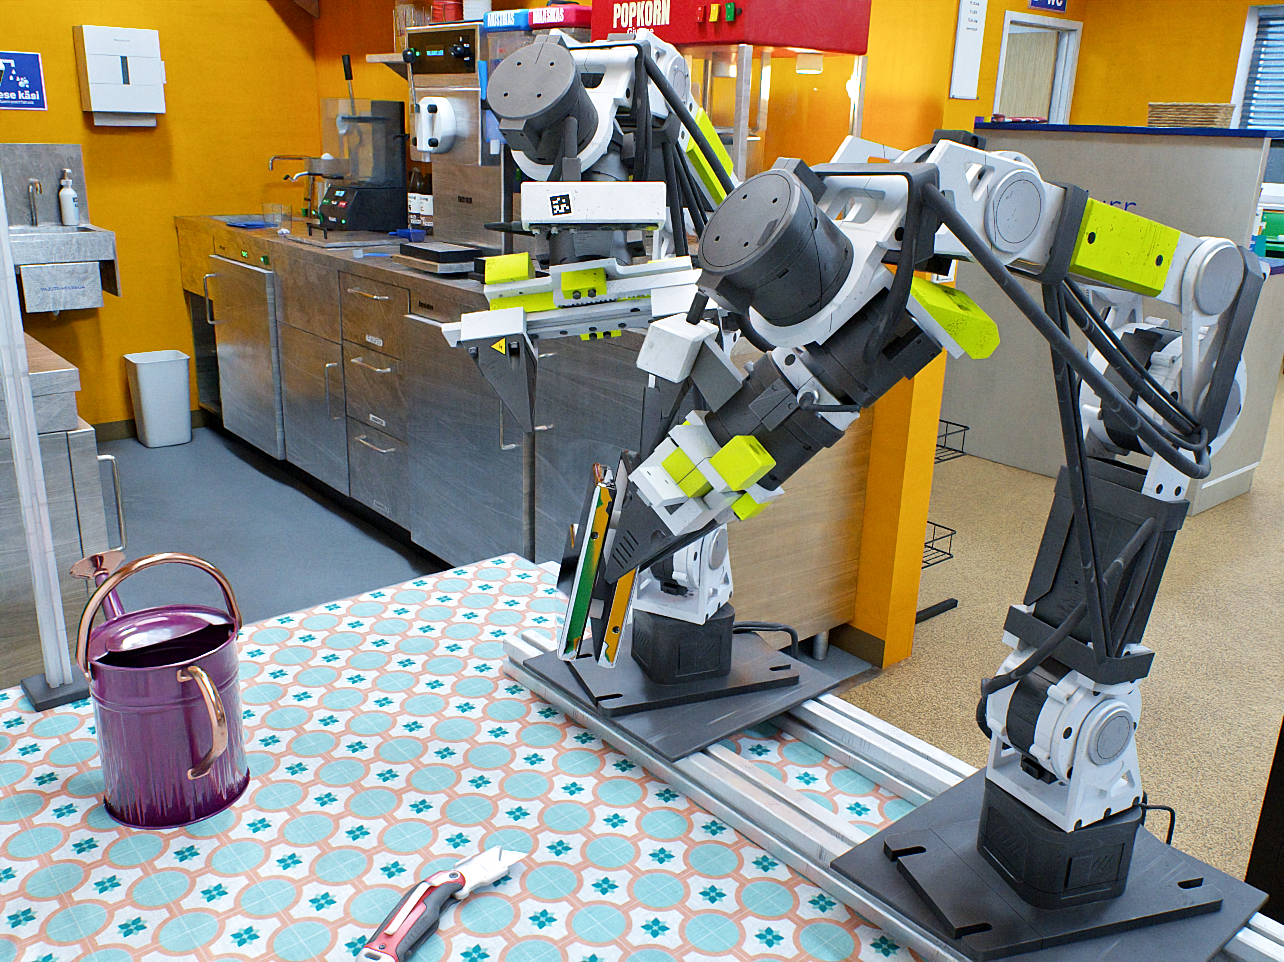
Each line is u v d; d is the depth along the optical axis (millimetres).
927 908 782
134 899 833
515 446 2758
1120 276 614
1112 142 4015
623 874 878
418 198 4018
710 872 883
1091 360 723
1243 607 3272
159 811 911
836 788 1001
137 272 4436
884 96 2526
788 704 1052
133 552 3413
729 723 1015
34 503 1055
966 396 4678
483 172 3042
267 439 4054
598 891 858
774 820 896
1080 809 744
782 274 516
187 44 4342
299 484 4079
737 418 583
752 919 833
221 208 4585
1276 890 1852
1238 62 7576
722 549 1042
